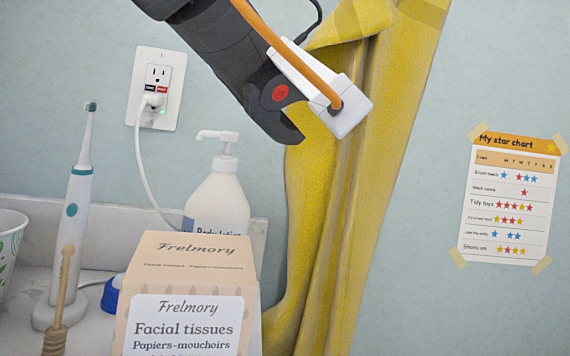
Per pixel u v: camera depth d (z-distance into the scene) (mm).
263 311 596
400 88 661
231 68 374
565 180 753
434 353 715
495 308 734
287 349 587
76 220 477
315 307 580
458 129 713
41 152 597
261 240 639
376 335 696
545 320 753
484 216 724
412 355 708
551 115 745
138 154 543
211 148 640
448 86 707
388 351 700
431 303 712
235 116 645
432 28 683
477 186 720
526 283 744
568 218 756
